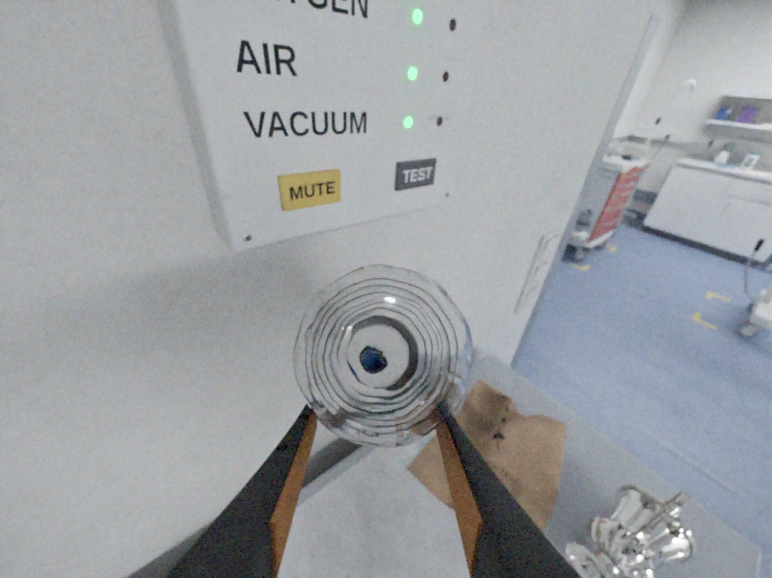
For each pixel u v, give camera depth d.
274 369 0.371
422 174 0.306
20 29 0.153
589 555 0.368
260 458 0.433
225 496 0.424
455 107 0.298
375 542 0.404
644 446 1.613
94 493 0.297
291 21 0.185
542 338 2.250
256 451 0.421
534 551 0.070
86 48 0.169
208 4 0.159
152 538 0.374
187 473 0.361
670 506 0.352
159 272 0.244
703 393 1.938
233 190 0.208
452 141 0.317
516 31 0.361
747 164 3.514
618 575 0.359
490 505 0.082
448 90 0.283
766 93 3.207
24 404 0.228
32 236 0.190
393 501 0.444
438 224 0.439
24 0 0.150
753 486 1.483
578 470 0.501
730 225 3.520
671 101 3.963
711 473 1.521
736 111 3.582
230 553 0.066
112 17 0.170
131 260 0.228
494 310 0.726
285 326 0.350
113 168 0.199
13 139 0.168
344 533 0.409
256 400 0.376
